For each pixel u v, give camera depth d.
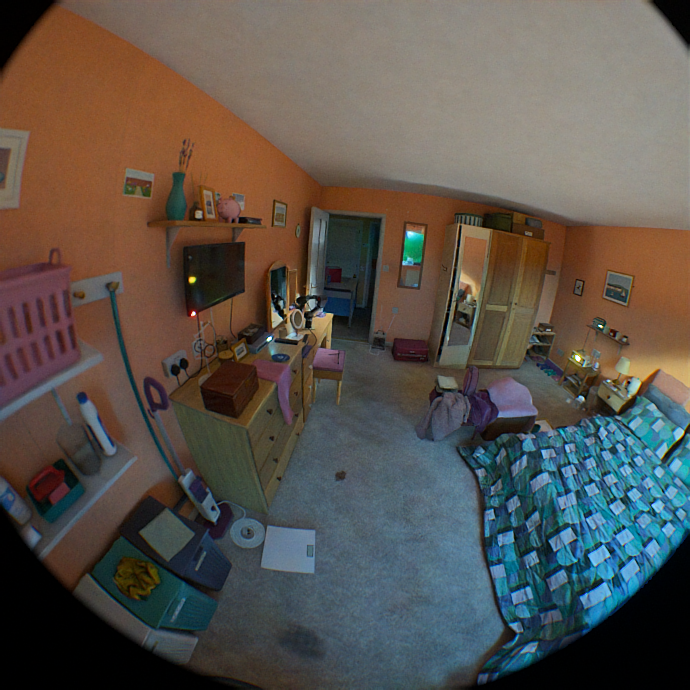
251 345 1.428
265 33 0.490
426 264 3.496
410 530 1.005
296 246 2.687
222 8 0.326
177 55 0.481
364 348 3.672
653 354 1.206
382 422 2.090
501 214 2.706
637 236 1.550
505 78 0.586
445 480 1.398
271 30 0.480
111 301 0.557
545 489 0.834
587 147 0.785
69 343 0.276
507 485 1.120
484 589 0.493
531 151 1.132
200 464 0.982
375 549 0.879
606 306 2.113
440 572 0.680
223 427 0.859
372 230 5.441
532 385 2.631
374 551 0.865
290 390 1.450
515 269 2.780
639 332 1.478
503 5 0.258
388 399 2.458
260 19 0.416
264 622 0.336
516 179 1.744
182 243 0.963
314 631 0.335
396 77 0.767
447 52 0.546
